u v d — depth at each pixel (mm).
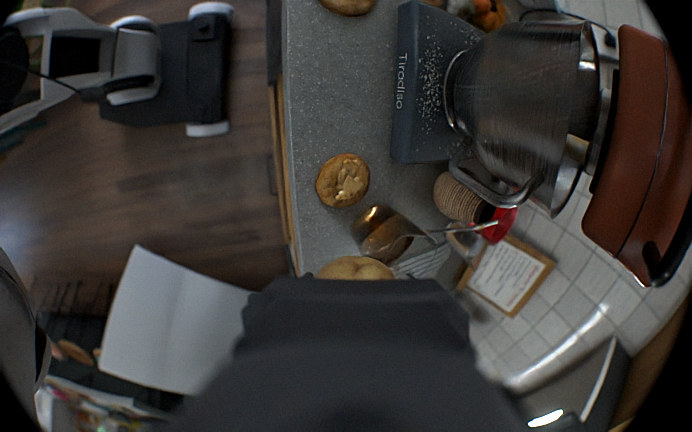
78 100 538
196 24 547
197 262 1279
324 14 187
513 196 131
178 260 1219
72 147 621
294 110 235
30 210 519
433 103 237
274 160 992
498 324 570
